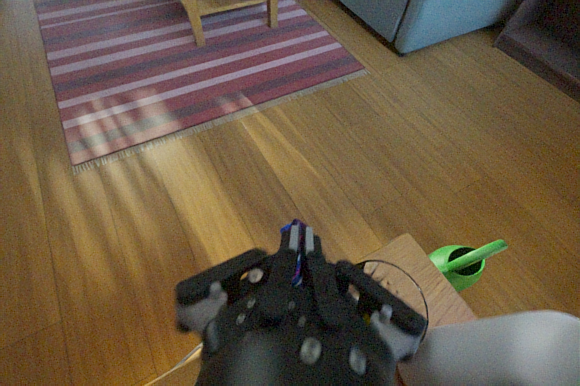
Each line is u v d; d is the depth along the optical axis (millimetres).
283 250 177
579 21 1458
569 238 1002
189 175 1047
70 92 1224
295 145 1151
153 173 1042
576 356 139
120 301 812
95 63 1331
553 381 146
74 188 991
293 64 1414
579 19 1455
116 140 1103
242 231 944
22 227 908
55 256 867
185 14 1592
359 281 157
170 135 1140
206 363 96
